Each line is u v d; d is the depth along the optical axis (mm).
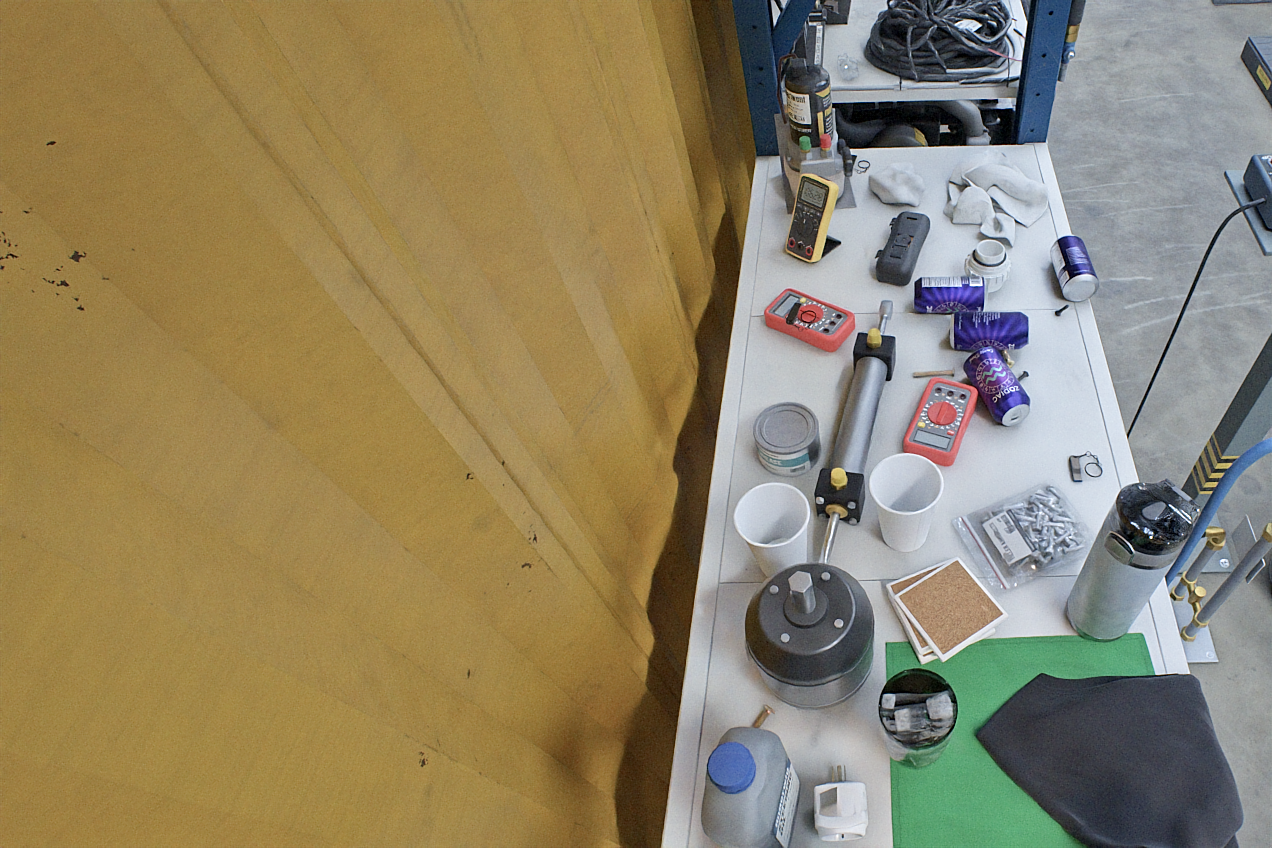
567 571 790
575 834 794
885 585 960
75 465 333
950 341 1174
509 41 761
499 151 667
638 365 1155
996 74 1569
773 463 1041
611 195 990
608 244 1020
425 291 568
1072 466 1053
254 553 438
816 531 1009
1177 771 801
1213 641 1867
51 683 297
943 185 1466
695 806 809
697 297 1484
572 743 878
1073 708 839
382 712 499
